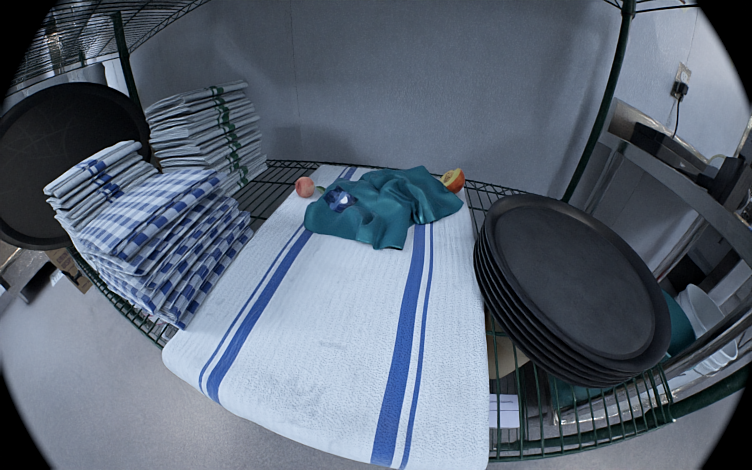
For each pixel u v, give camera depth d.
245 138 0.483
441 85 0.482
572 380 0.168
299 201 0.461
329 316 0.263
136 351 0.669
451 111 0.521
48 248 0.213
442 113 0.531
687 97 0.203
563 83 0.378
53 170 0.217
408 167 0.660
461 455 0.141
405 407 0.184
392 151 0.637
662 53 0.185
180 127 0.326
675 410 0.091
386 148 0.635
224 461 0.452
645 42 0.198
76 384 0.405
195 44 0.462
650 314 0.171
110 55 0.440
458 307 0.274
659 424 0.104
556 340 0.167
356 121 0.597
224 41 0.461
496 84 0.442
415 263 0.334
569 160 0.500
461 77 0.456
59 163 0.232
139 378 0.581
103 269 0.199
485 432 0.156
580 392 0.424
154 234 0.185
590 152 0.403
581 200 0.561
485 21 0.346
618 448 0.373
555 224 0.328
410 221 0.412
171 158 0.395
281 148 0.703
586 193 0.541
